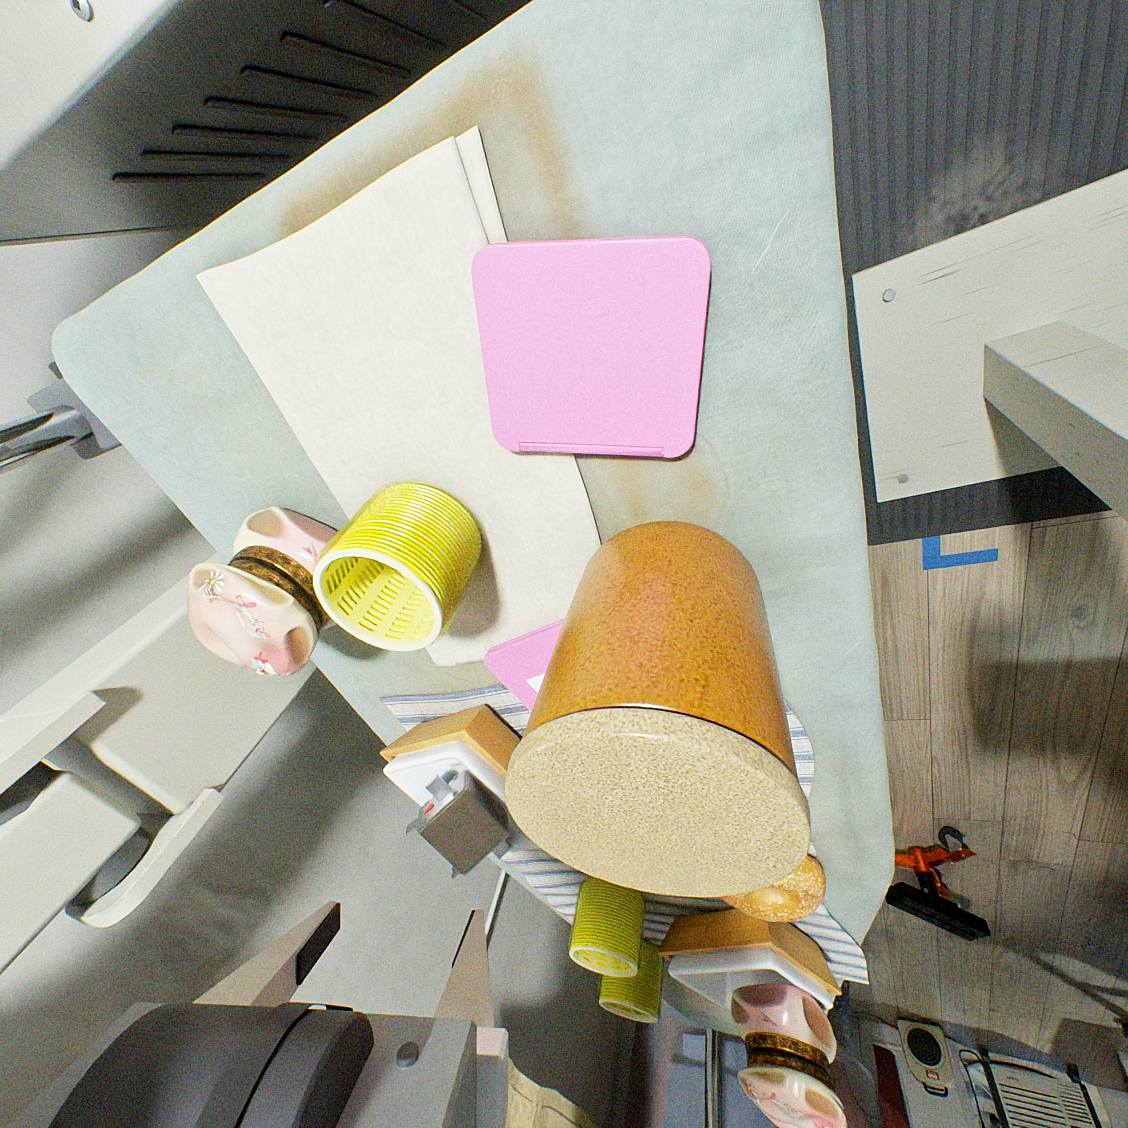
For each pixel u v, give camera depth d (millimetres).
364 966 601
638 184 175
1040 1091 2571
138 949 420
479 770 341
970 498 1081
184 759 332
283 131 331
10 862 261
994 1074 2655
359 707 431
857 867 396
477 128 175
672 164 170
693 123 163
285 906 529
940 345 922
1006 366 839
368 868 627
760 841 160
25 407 408
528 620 314
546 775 163
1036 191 791
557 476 248
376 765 663
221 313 233
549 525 267
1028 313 868
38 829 270
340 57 272
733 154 165
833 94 777
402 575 298
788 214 171
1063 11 690
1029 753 1469
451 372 229
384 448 263
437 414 244
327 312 226
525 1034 853
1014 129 758
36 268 430
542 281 191
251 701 377
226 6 206
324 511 303
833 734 315
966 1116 2573
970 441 1004
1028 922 1968
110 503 447
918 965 2392
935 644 1325
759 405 209
